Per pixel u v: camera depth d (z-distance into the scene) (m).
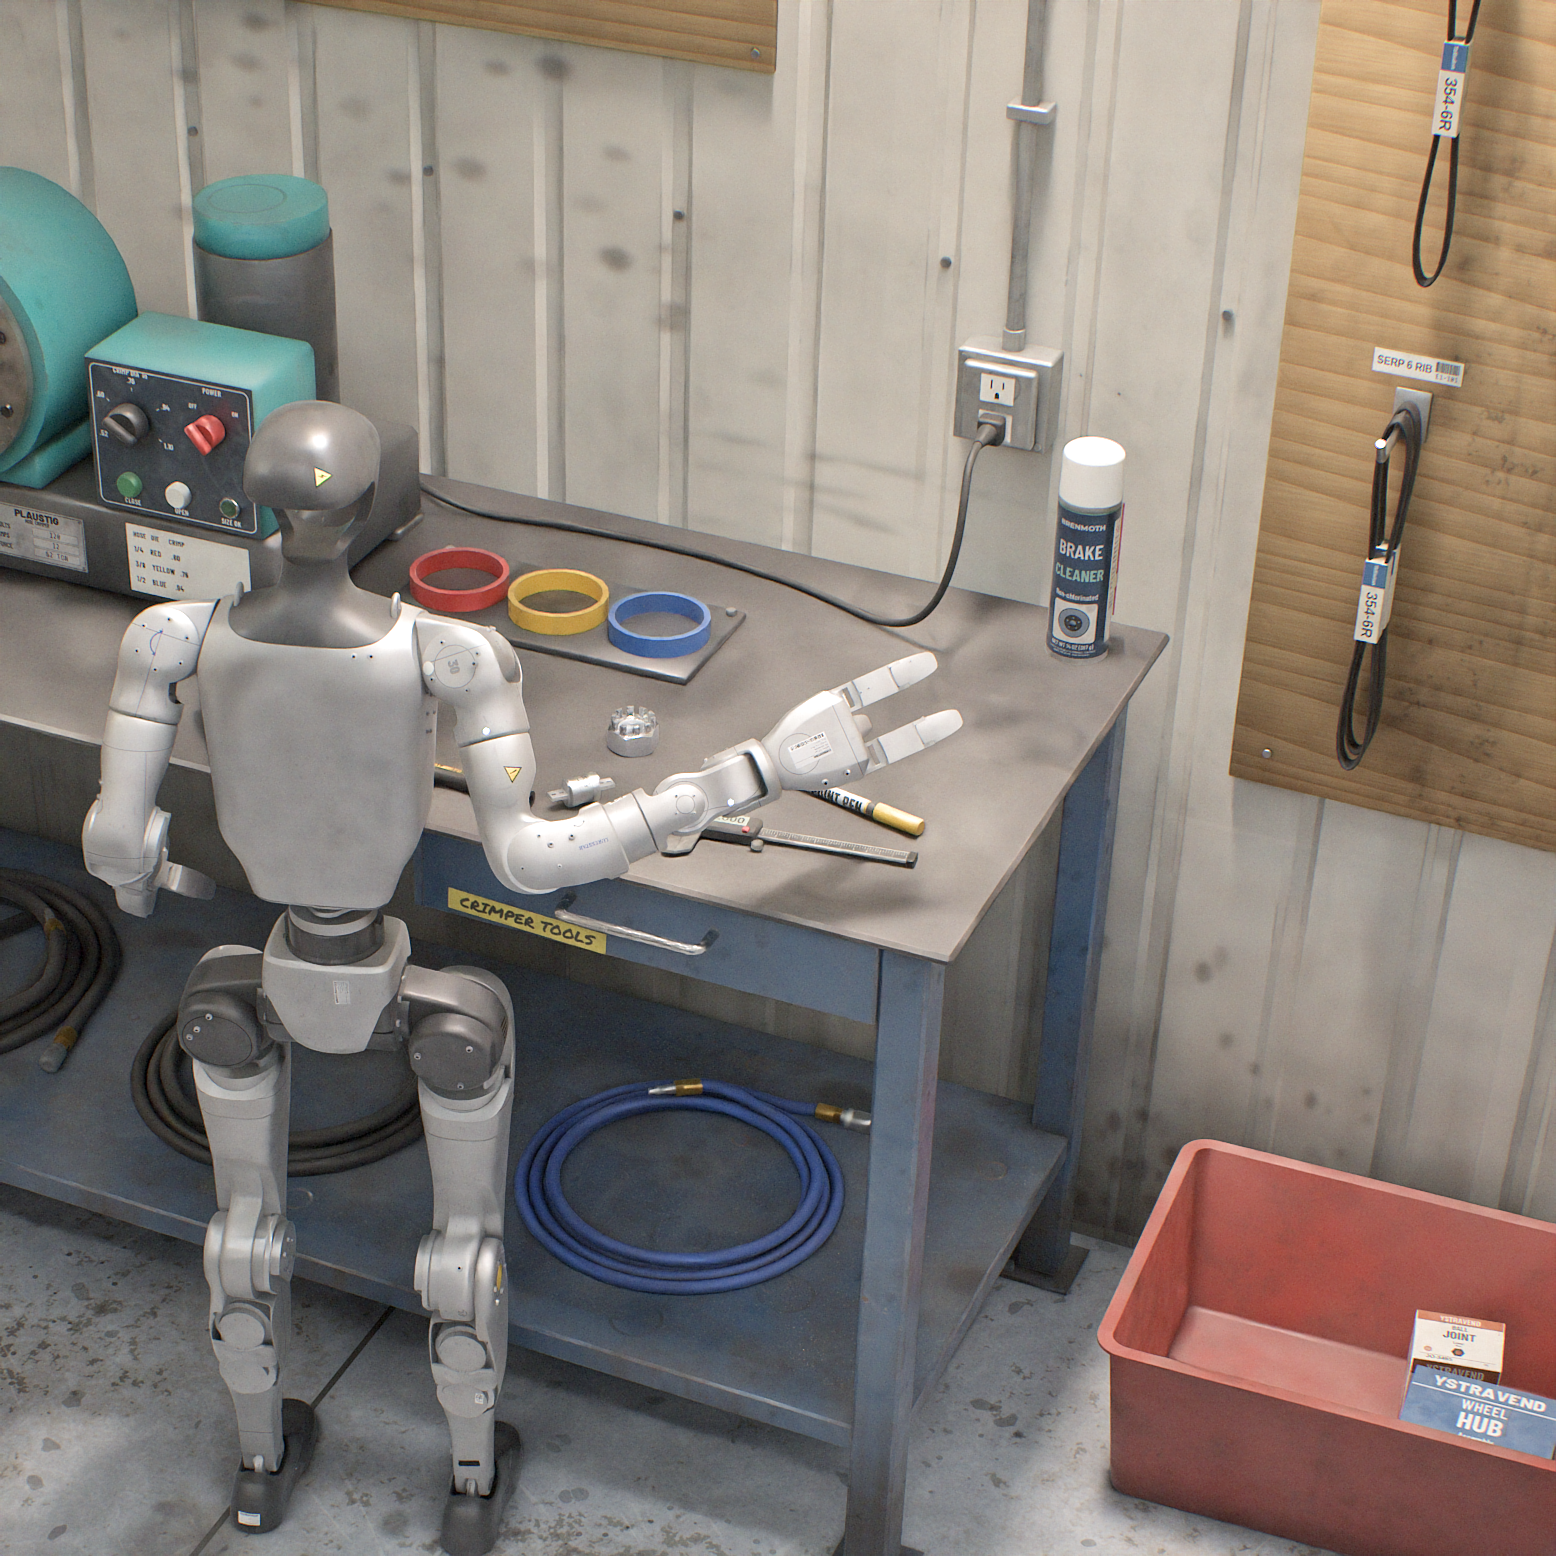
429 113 3.537
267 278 3.377
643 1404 3.734
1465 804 3.419
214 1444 3.676
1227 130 3.151
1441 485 3.236
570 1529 3.568
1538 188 3.029
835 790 3.167
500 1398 3.741
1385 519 3.283
